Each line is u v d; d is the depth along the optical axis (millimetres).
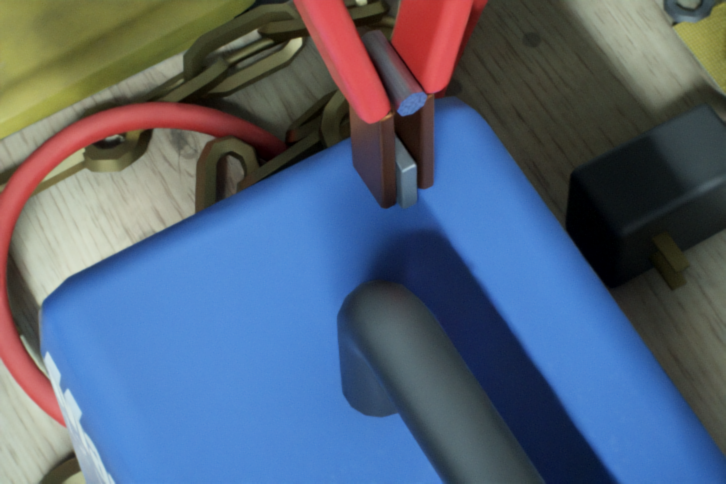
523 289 516
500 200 529
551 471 492
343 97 785
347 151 541
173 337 513
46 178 809
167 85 833
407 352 454
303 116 821
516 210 529
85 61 1496
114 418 506
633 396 501
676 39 845
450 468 444
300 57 847
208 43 826
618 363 506
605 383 503
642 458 493
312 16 442
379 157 502
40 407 746
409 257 522
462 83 838
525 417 499
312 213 529
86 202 816
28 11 1526
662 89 833
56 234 809
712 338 777
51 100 1489
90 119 797
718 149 769
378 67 487
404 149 514
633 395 501
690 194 761
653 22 850
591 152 820
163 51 1516
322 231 527
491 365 506
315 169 538
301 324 514
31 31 1518
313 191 533
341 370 493
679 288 788
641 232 758
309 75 842
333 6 441
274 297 518
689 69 838
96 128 796
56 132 833
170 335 513
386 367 456
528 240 523
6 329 754
